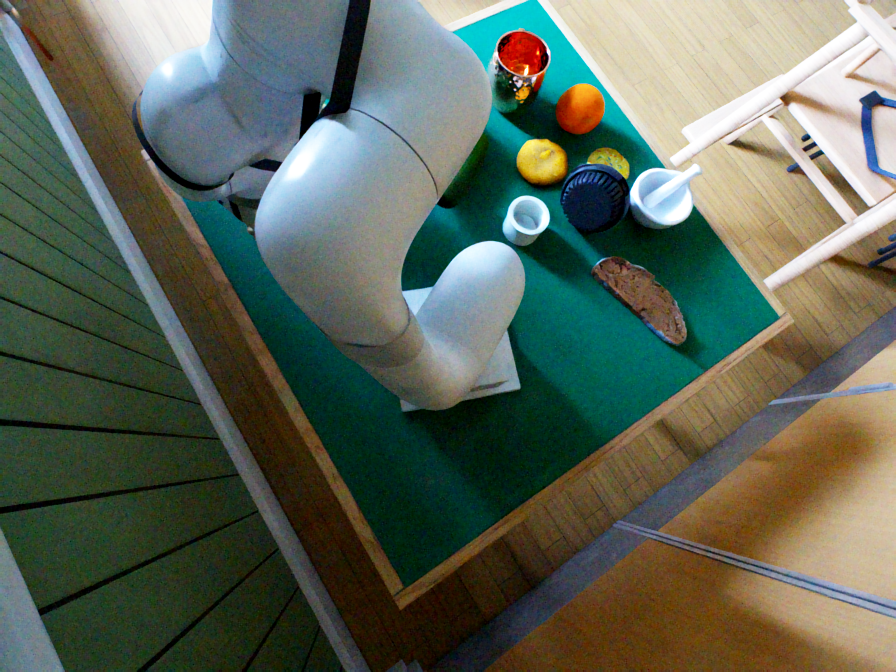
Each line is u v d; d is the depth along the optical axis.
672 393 0.733
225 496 0.978
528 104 0.787
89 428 0.650
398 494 0.649
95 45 1.530
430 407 0.405
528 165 0.785
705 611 0.802
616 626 0.906
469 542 0.646
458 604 1.262
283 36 0.241
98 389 0.732
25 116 1.133
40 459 0.524
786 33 1.915
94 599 0.483
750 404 1.504
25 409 0.547
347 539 1.268
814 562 0.759
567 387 0.715
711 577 0.874
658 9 1.862
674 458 1.431
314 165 0.232
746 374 1.527
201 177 0.363
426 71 0.249
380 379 0.357
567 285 0.756
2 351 0.566
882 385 1.138
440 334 0.404
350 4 0.229
